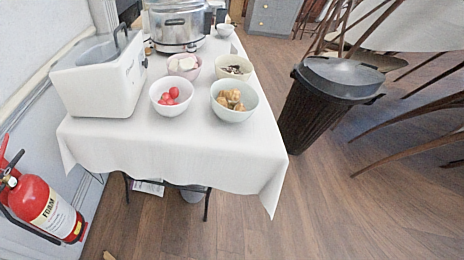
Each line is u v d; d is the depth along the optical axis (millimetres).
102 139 449
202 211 995
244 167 356
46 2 554
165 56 653
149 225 1007
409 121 1047
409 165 863
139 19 1042
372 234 695
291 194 925
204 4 504
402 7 720
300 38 2275
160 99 446
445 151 887
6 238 494
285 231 817
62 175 798
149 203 1091
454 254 636
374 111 1160
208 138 360
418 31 675
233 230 894
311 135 879
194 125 392
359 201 790
